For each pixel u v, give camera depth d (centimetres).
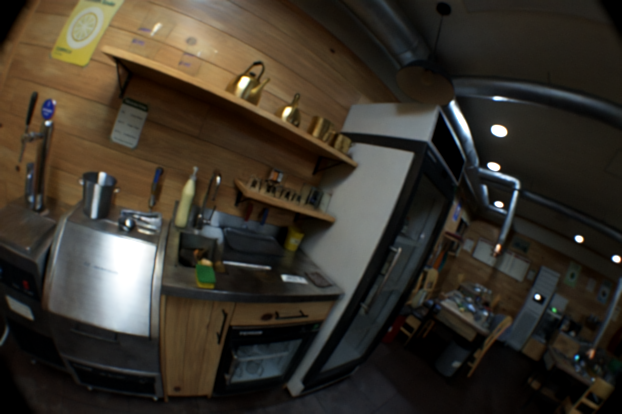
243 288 66.5
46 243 29.6
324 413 94.6
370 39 119.5
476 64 98.2
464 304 207.8
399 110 96.5
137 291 52.1
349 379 132.9
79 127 49.6
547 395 74.3
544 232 264.0
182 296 51.7
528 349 196.3
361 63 121.0
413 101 163.9
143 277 55.8
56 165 45.3
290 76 101.7
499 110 124.2
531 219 289.8
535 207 232.6
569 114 62.6
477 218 407.6
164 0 50.6
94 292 39.7
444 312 174.5
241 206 111.2
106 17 36.5
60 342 24.6
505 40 63.1
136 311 48.7
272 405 90.2
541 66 56.6
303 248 130.6
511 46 63.4
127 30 47.3
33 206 30.0
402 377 146.2
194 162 90.1
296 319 87.4
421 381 142.8
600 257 128.9
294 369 101.0
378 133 104.8
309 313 90.9
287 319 84.2
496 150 184.0
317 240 122.2
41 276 24.1
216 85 83.5
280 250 112.6
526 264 284.0
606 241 97.7
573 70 36.8
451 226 322.1
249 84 71.4
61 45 25.7
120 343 38.6
